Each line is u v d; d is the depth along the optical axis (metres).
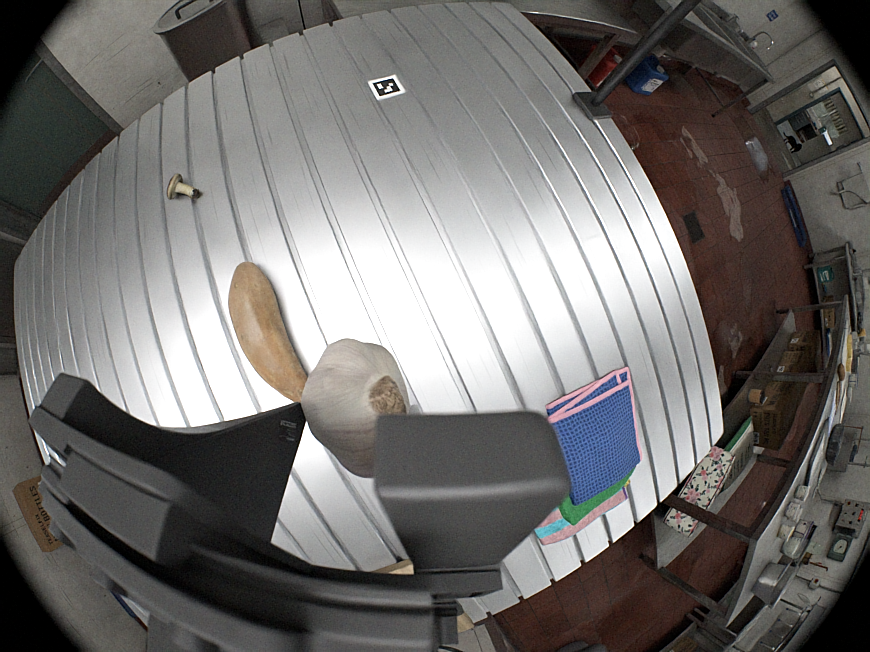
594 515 0.362
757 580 0.458
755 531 0.480
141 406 0.296
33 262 0.240
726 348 1.478
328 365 0.130
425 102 0.388
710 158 1.623
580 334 0.404
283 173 0.351
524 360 0.382
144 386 0.305
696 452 0.428
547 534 0.355
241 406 0.325
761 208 1.756
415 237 0.372
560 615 1.189
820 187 1.443
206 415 0.315
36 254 0.243
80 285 0.282
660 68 1.252
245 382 0.332
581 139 0.431
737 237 1.596
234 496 0.079
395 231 0.368
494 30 0.434
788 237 1.885
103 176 0.293
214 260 0.330
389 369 0.150
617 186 0.429
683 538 1.127
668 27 0.203
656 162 1.475
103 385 0.282
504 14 0.437
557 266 0.398
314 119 0.362
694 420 0.429
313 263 0.351
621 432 0.374
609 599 1.243
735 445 1.130
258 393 0.330
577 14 0.633
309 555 0.320
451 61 0.402
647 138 1.484
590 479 0.351
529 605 1.167
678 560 1.348
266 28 0.692
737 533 0.559
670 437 0.426
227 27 0.448
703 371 0.438
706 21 0.710
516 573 0.361
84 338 0.278
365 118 0.373
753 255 1.634
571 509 0.348
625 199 0.429
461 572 0.056
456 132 0.391
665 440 0.414
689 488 0.955
